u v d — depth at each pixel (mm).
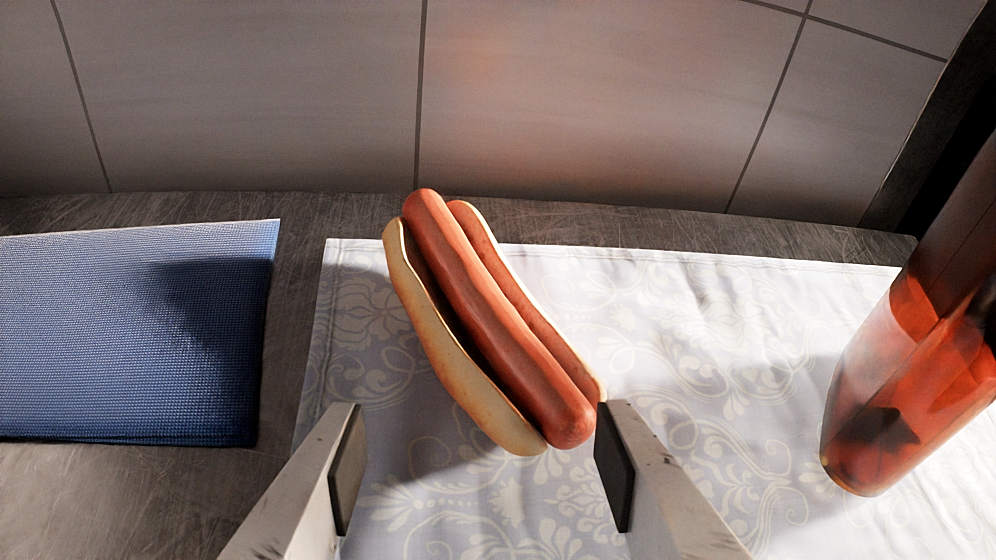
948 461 224
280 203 295
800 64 286
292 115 294
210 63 264
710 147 327
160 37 248
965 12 256
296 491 102
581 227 309
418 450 208
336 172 324
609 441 129
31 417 184
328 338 238
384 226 291
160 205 285
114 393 200
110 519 168
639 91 299
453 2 257
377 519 187
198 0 238
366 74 281
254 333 231
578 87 296
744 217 337
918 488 213
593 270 286
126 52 250
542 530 192
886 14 259
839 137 323
